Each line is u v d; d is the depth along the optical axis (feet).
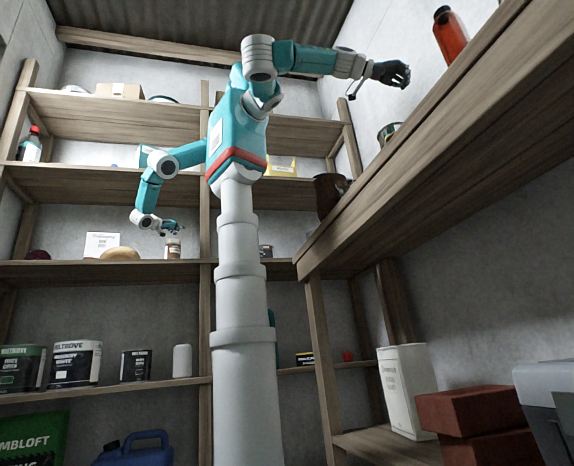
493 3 2.888
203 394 3.318
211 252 5.017
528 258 2.571
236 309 2.349
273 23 5.853
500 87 1.294
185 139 5.445
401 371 2.782
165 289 4.628
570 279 2.280
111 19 5.594
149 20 5.640
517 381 1.545
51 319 4.147
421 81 3.819
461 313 3.221
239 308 2.351
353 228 2.514
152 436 3.406
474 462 1.739
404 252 3.966
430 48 3.673
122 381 3.595
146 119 4.947
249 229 2.679
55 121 4.821
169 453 3.334
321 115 6.837
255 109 3.093
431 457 2.186
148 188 3.293
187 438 3.964
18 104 4.182
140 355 3.709
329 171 6.080
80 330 4.172
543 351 2.455
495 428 1.860
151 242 4.862
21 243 4.307
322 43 6.329
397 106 4.279
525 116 1.783
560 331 2.341
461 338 3.220
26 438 3.138
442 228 3.305
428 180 2.354
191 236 5.049
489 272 2.914
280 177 4.662
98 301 4.361
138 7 5.415
